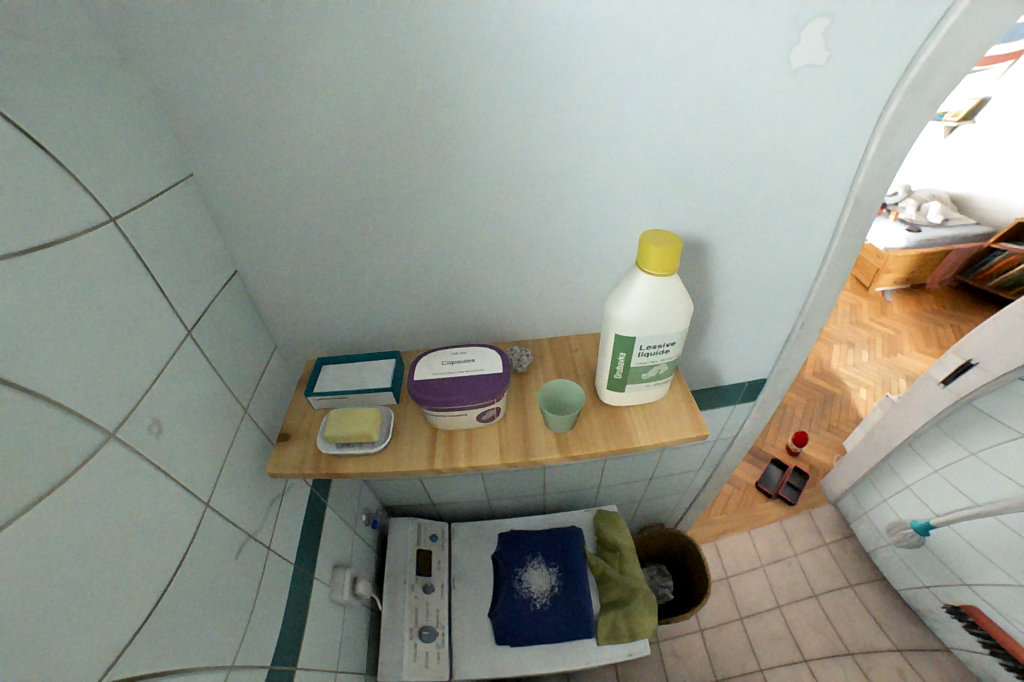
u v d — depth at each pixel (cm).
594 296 58.6
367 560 80.4
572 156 44.6
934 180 328.4
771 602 133.9
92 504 25.2
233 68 33.1
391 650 65.9
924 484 119.0
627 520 119.7
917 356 236.9
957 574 113.1
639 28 35.3
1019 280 264.8
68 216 25.6
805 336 68.0
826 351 250.9
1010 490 99.7
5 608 21.9
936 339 249.4
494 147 43.1
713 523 168.3
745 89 39.7
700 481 106.7
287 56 33.4
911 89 38.5
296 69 34.5
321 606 55.8
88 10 29.2
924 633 121.9
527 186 46.6
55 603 23.5
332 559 64.4
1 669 22.1
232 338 47.0
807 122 42.4
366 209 46.3
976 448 104.5
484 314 58.9
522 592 78.2
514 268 54.1
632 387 48.6
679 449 91.2
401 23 33.3
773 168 46.7
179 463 33.9
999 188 288.0
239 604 37.7
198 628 32.1
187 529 33.0
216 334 43.6
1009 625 106.1
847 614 126.2
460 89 38.5
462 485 91.6
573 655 68.5
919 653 118.1
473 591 81.1
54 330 24.1
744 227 52.7
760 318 65.4
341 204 45.4
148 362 31.8
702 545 160.4
